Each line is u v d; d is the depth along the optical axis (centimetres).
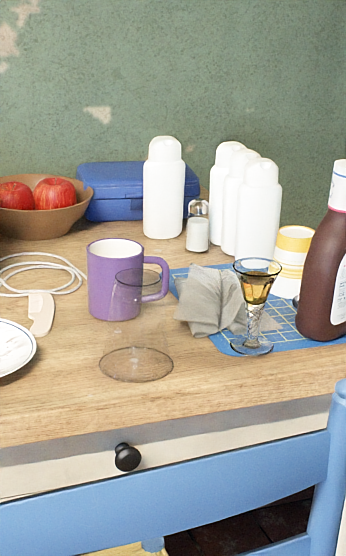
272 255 159.2
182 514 81.7
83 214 179.6
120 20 186.8
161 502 80.3
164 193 166.4
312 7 200.1
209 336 135.7
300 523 224.0
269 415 133.5
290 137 209.1
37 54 183.5
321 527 92.5
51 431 117.6
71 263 158.2
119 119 193.9
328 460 89.4
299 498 233.1
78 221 176.2
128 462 124.0
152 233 168.9
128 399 120.0
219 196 164.3
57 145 191.3
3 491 122.8
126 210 176.0
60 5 181.8
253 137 206.0
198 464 80.6
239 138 204.9
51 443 122.7
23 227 163.1
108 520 78.9
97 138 193.7
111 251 142.7
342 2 202.0
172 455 130.1
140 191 175.1
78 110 190.3
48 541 77.8
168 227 169.0
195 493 81.6
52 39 183.5
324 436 87.8
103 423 119.9
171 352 131.4
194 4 190.9
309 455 87.4
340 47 205.6
